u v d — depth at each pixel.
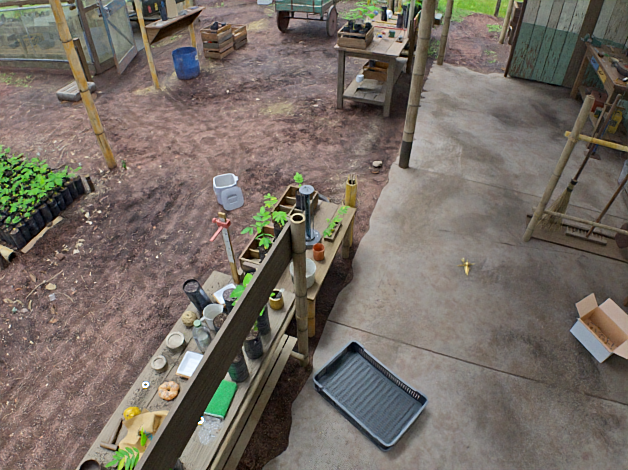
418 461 2.002
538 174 3.896
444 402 2.238
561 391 2.241
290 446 2.081
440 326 2.620
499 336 2.548
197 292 1.865
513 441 2.046
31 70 6.544
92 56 5.919
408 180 3.806
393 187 3.726
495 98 5.210
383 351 2.495
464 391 2.282
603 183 3.802
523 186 3.743
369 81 4.942
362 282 2.906
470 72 5.893
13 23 6.315
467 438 2.078
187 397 1.116
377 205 3.536
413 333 2.587
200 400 1.207
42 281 2.922
